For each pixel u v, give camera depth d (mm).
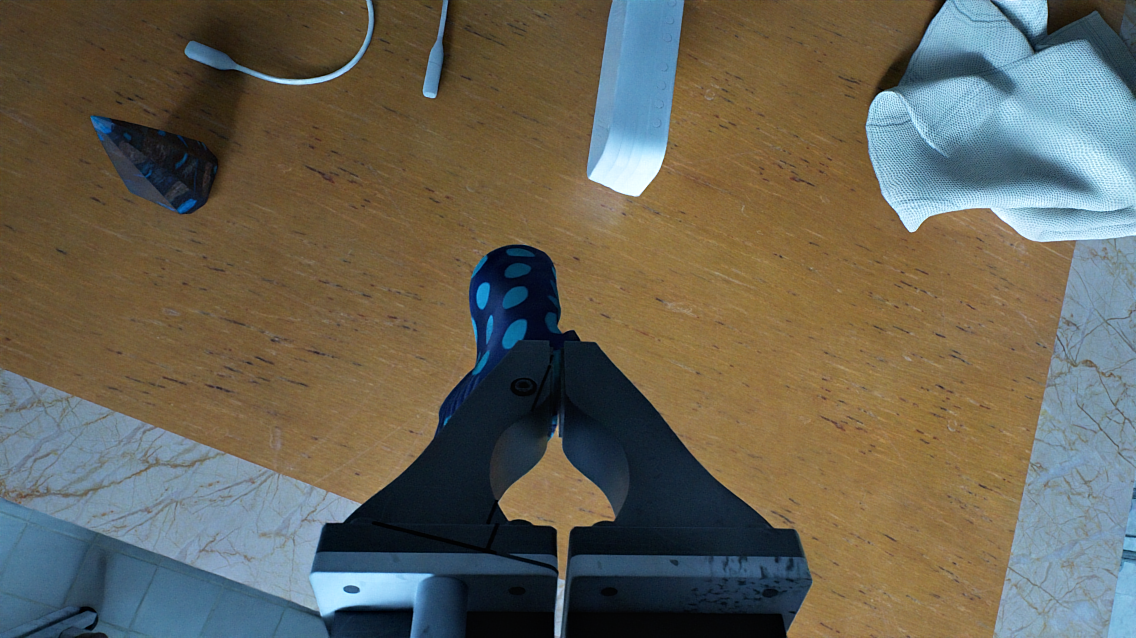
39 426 429
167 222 462
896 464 530
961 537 529
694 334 517
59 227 449
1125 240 607
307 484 452
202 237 465
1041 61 594
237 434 448
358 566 129
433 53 508
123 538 427
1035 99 590
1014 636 525
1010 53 600
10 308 436
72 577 1119
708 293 525
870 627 504
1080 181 580
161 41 482
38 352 435
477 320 241
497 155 513
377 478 459
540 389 179
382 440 464
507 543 133
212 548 435
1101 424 571
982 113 583
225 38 490
